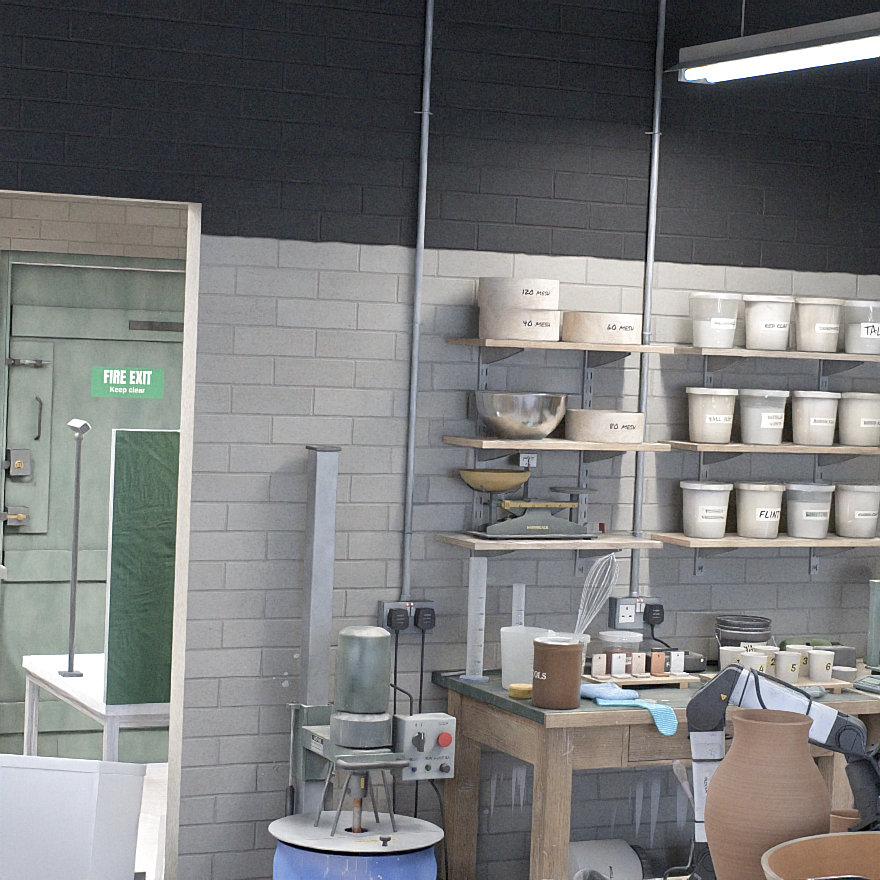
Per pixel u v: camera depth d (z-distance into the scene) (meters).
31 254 8.549
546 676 5.356
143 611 6.007
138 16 5.430
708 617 6.252
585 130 5.987
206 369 5.562
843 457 6.254
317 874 5.224
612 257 6.047
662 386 6.141
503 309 5.688
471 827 5.845
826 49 5.190
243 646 5.650
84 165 5.395
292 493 5.683
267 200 5.605
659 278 6.115
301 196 5.644
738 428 6.257
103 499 8.801
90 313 8.711
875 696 5.775
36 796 5.273
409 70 5.752
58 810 5.261
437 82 5.789
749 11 6.189
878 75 6.391
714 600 6.257
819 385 6.354
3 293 8.511
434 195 5.805
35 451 8.650
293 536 5.691
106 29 5.398
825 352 6.143
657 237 6.105
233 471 5.610
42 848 5.250
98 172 5.411
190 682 5.594
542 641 5.449
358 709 5.318
